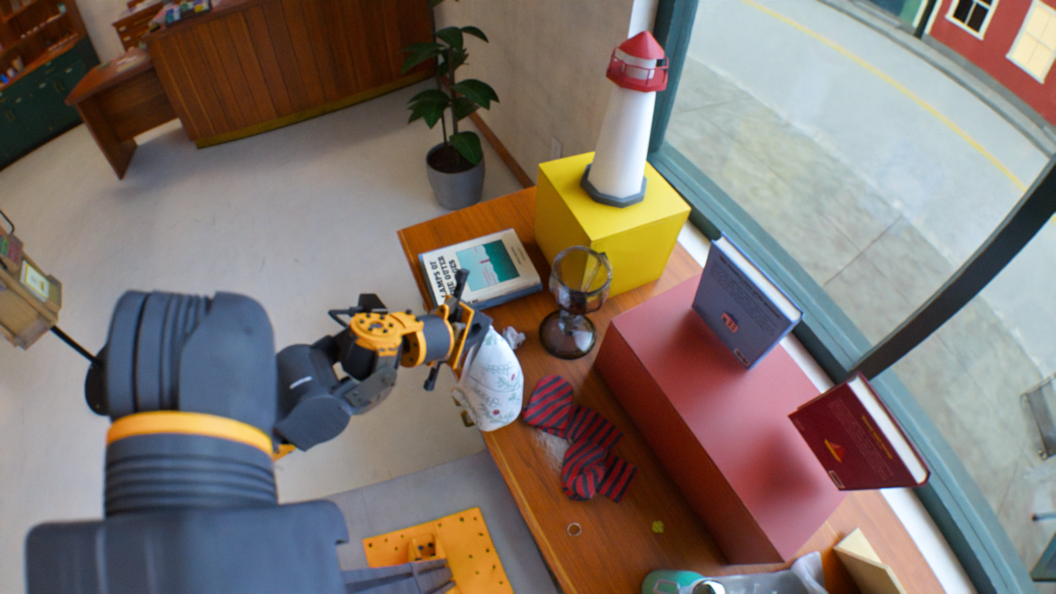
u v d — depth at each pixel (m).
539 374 0.851
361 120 2.514
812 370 0.837
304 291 1.619
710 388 0.634
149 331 0.158
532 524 0.643
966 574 0.412
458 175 1.766
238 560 0.099
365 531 0.672
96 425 1.076
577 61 1.265
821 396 0.442
